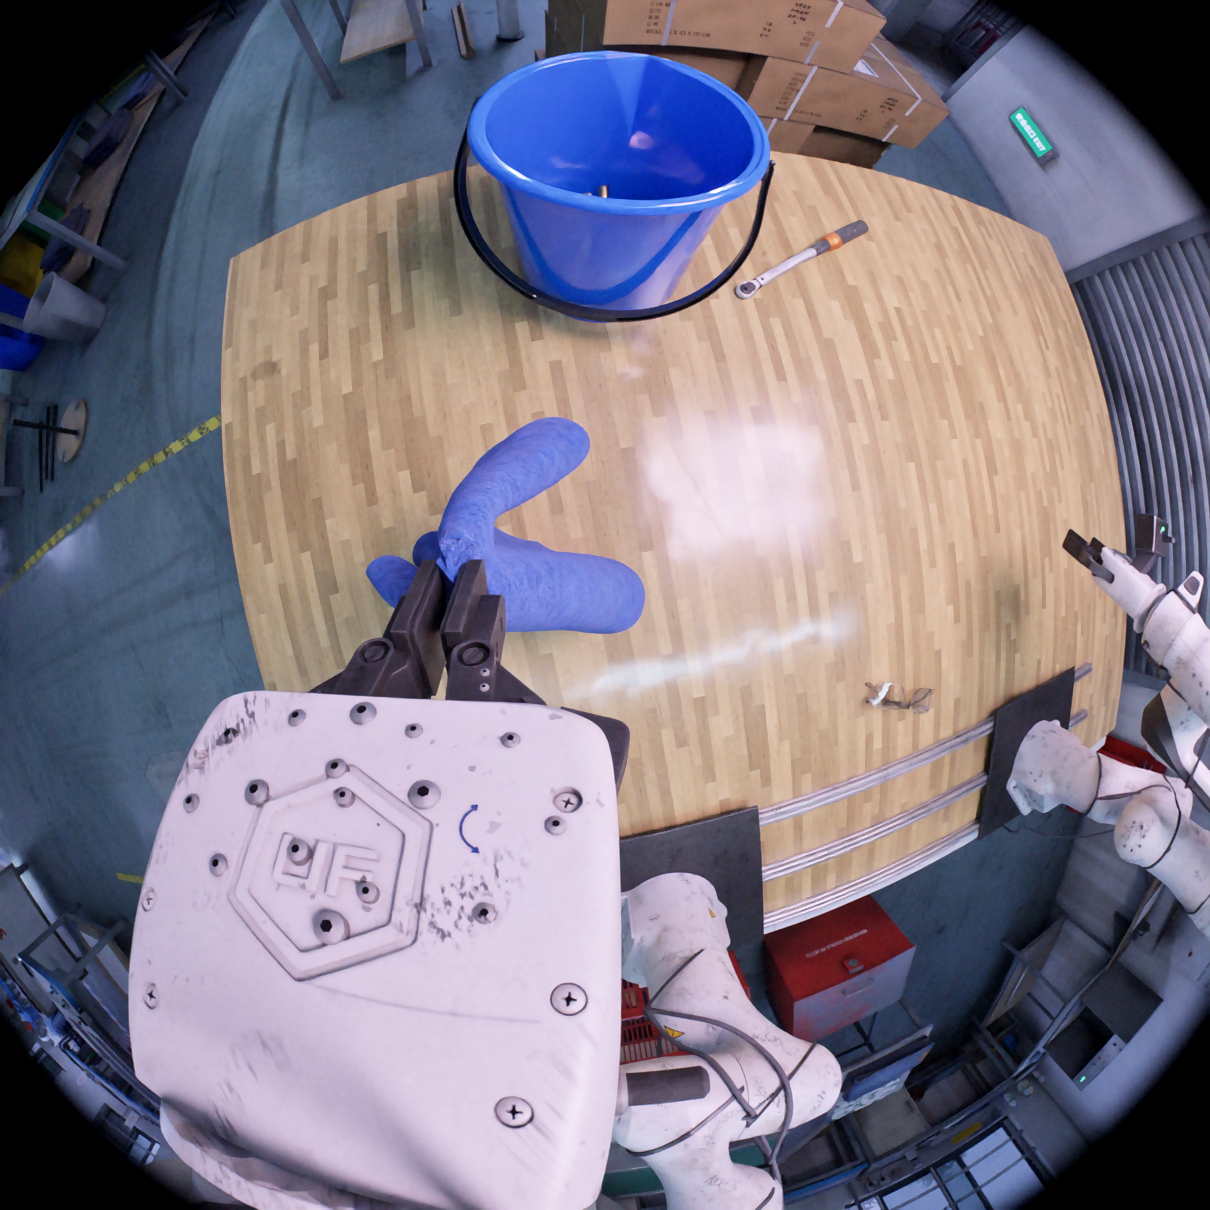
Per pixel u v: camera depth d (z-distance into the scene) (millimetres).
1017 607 626
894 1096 1741
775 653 598
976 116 931
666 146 363
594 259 369
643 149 380
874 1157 1264
